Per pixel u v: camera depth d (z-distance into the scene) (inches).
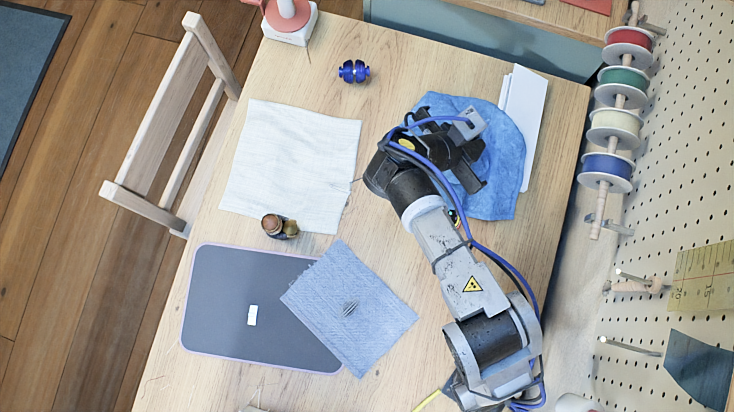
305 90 42.36
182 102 43.43
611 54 29.40
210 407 37.71
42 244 70.15
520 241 39.98
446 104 40.71
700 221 20.92
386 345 38.37
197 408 37.69
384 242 40.01
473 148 33.80
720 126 21.14
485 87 42.36
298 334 38.62
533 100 40.58
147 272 69.41
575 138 41.53
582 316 33.04
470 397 30.96
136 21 76.59
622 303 26.22
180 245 70.10
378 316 38.74
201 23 40.91
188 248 39.97
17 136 73.01
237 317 38.86
